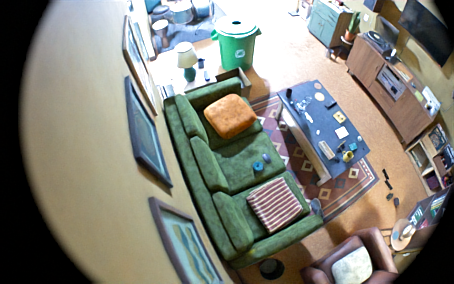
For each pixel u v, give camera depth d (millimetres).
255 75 3047
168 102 1781
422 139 1980
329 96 2271
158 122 1294
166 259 378
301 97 2248
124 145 484
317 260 1514
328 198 2052
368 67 2606
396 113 2337
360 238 1428
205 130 2034
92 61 392
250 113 2009
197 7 3580
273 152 1934
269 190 1691
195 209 1313
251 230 1529
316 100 2232
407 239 1190
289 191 1688
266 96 2825
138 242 301
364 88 2999
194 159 1497
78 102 282
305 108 2167
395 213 1847
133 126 585
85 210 191
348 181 2153
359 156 1850
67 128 222
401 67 2197
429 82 1906
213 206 1307
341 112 2149
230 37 2459
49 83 187
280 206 1613
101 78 441
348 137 1974
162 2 4613
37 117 146
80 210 179
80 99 293
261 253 1266
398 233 1251
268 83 2964
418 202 1827
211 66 3142
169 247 415
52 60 199
